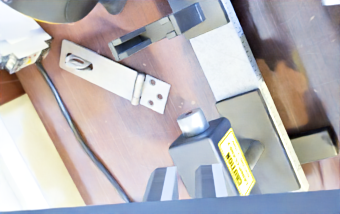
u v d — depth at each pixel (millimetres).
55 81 584
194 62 497
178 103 523
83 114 585
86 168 615
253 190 381
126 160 583
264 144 457
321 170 482
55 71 578
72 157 619
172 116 532
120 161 587
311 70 450
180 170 368
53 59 573
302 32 441
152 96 532
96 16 526
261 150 451
